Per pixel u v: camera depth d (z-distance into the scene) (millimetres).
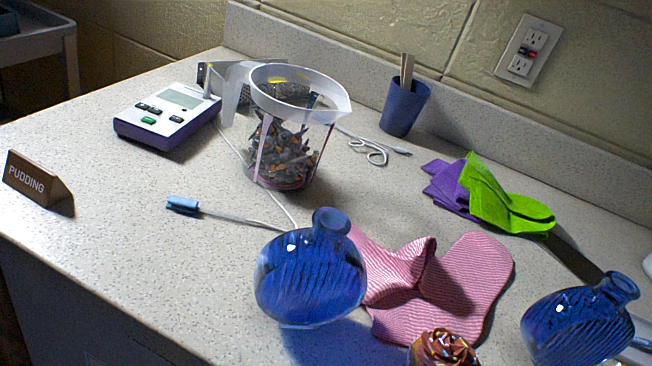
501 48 721
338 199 574
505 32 707
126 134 550
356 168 651
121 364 538
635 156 717
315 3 810
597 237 675
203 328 368
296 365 363
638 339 485
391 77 801
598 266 608
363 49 817
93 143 533
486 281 510
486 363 417
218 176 546
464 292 485
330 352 382
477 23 717
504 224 614
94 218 435
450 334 370
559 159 751
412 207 605
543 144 750
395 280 455
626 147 716
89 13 1041
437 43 759
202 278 411
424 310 446
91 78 1149
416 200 622
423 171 698
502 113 753
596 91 695
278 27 842
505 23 700
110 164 510
